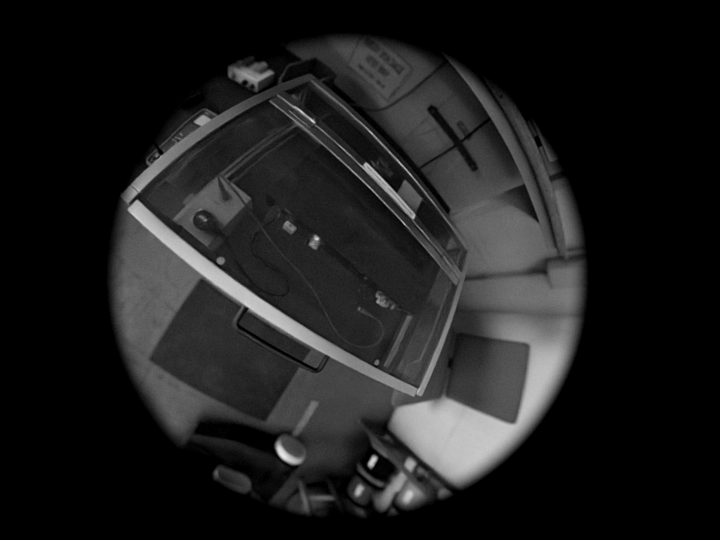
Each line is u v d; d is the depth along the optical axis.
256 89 0.337
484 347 0.825
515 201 0.405
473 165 0.503
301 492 0.785
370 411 1.203
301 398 0.990
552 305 0.747
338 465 1.036
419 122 0.503
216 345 0.812
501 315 1.104
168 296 0.722
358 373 1.186
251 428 0.830
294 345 1.006
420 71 0.362
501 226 0.639
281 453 0.745
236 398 0.819
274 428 0.889
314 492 0.858
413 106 0.465
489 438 0.694
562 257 0.524
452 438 0.848
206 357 0.779
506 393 0.645
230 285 0.192
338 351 0.247
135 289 0.637
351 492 0.803
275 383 0.930
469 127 0.428
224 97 0.312
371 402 1.214
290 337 1.004
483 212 0.542
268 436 0.865
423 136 0.538
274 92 0.229
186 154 0.175
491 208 0.510
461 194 0.644
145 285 0.666
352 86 0.491
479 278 0.949
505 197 0.448
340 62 0.427
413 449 0.972
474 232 0.755
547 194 0.211
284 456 0.736
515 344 0.697
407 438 1.063
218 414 0.761
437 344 0.351
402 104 0.477
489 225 0.674
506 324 1.035
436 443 0.896
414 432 1.060
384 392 1.275
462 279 0.413
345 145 0.284
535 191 0.238
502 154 0.430
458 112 0.409
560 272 0.531
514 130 0.189
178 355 0.712
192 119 0.252
